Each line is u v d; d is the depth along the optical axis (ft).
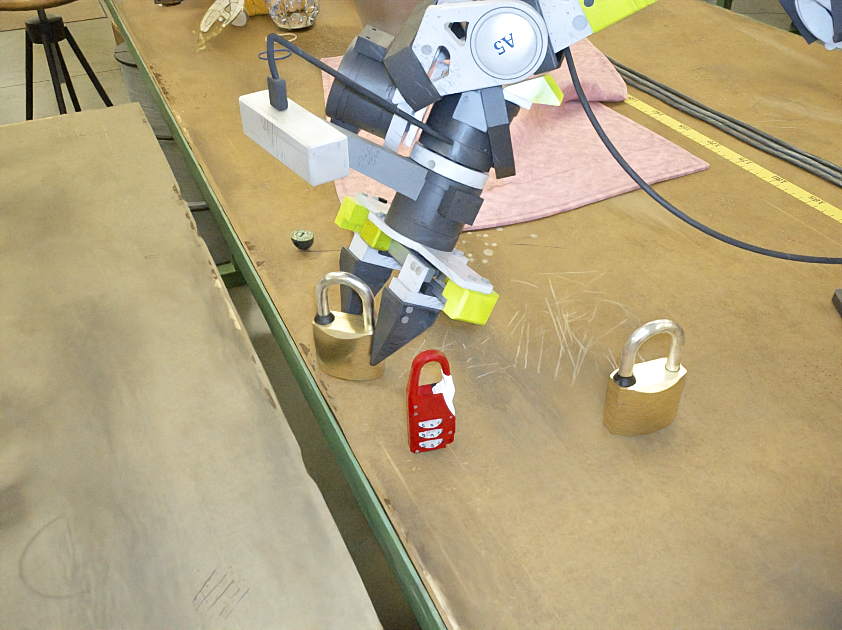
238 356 2.034
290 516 1.619
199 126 3.217
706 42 3.920
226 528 1.598
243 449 1.772
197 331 2.122
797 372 1.942
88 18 14.440
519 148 2.908
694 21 4.194
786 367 1.956
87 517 1.627
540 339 2.065
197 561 1.536
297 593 1.475
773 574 1.487
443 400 1.666
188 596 1.474
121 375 1.984
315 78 3.629
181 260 2.408
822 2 1.404
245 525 1.603
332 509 5.301
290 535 1.581
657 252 2.390
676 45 3.894
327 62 3.741
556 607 1.441
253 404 1.889
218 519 1.616
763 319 2.115
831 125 3.101
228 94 3.492
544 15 1.538
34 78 12.034
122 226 2.580
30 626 1.431
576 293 2.228
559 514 1.609
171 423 1.843
